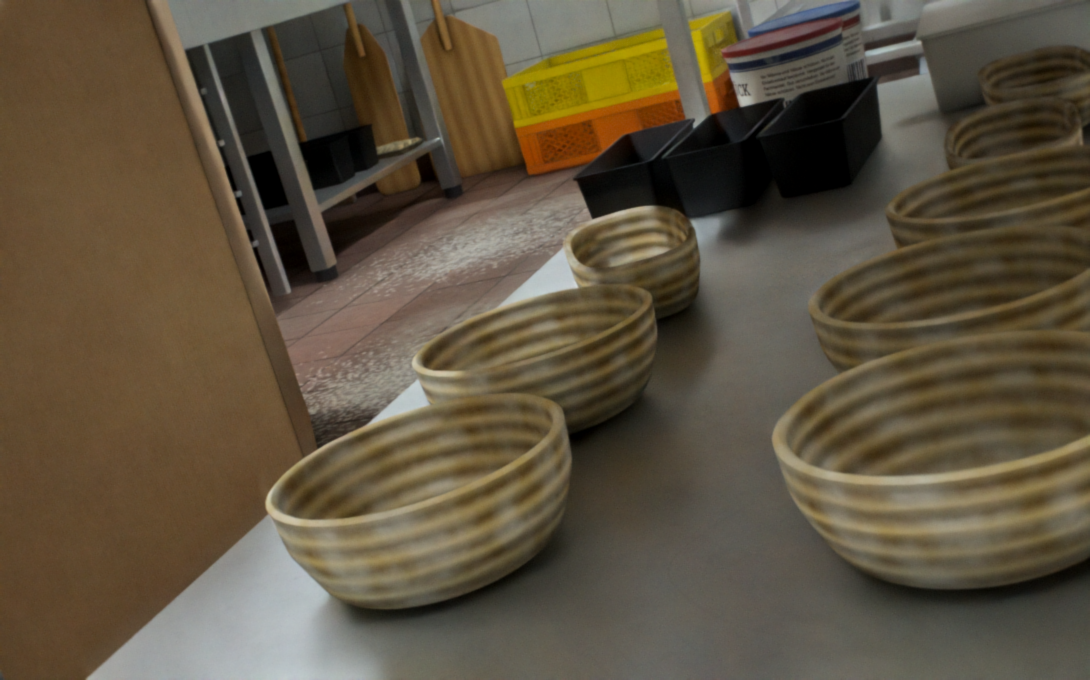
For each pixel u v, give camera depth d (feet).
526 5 14.572
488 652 2.895
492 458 3.616
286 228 15.155
